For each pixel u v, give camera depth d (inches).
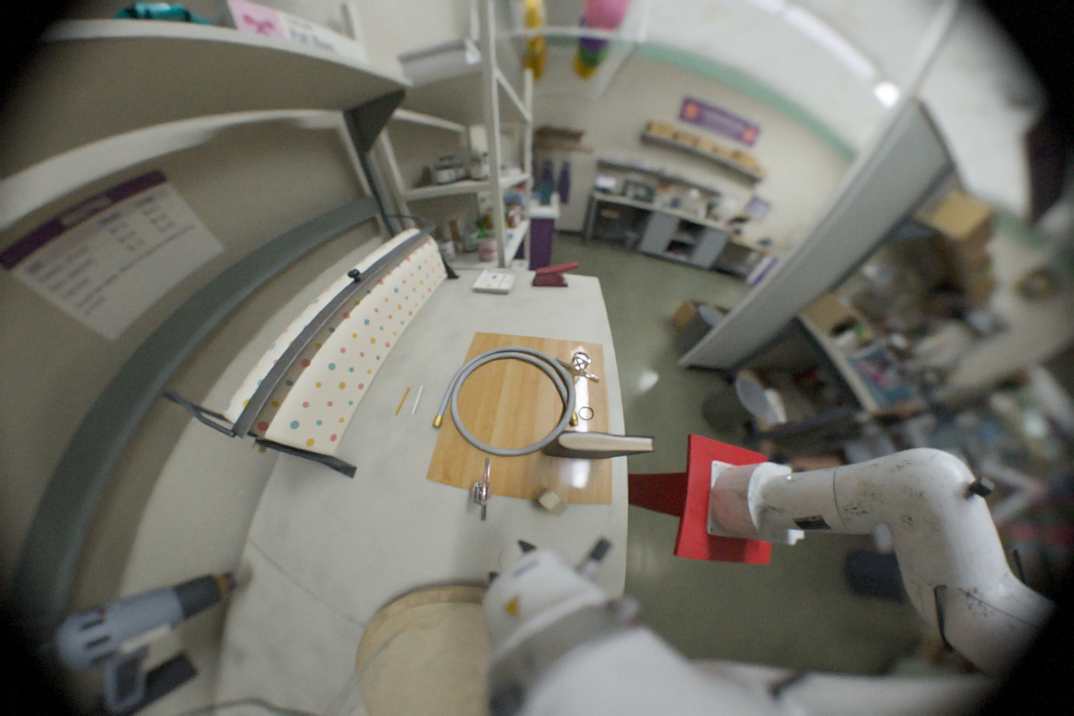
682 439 42.49
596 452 7.07
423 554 7.71
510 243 35.97
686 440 42.20
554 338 17.93
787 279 22.24
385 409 13.45
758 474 6.27
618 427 12.81
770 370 47.91
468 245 32.35
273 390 6.38
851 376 14.28
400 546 7.82
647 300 79.17
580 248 112.01
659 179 82.48
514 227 41.84
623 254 110.24
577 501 9.89
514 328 18.71
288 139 5.74
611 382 15.09
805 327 25.20
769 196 62.68
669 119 52.36
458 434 12.49
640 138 65.72
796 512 3.48
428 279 19.28
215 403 5.90
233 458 6.54
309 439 7.84
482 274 23.83
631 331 66.65
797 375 44.05
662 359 58.90
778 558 18.01
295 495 8.36
